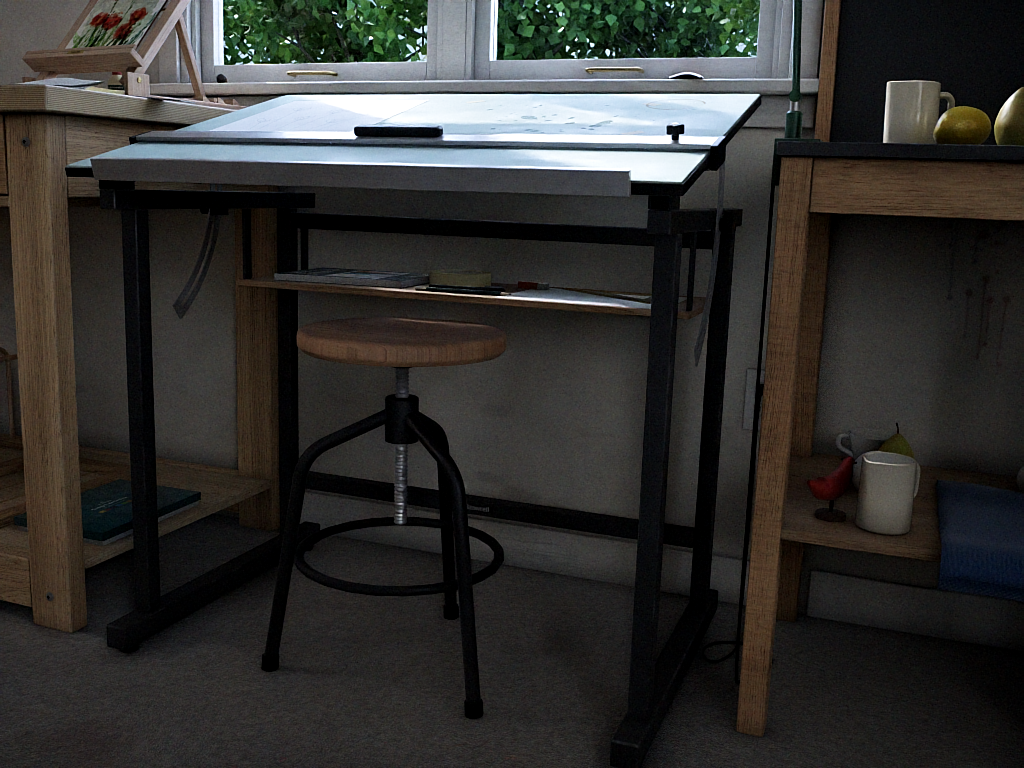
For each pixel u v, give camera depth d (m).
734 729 1.489
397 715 1.498
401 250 2.099
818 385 1.826
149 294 1.622
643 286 1.928
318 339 1.451
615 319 1.958
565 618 1.862
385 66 2.082
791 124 1.363
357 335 1.503
